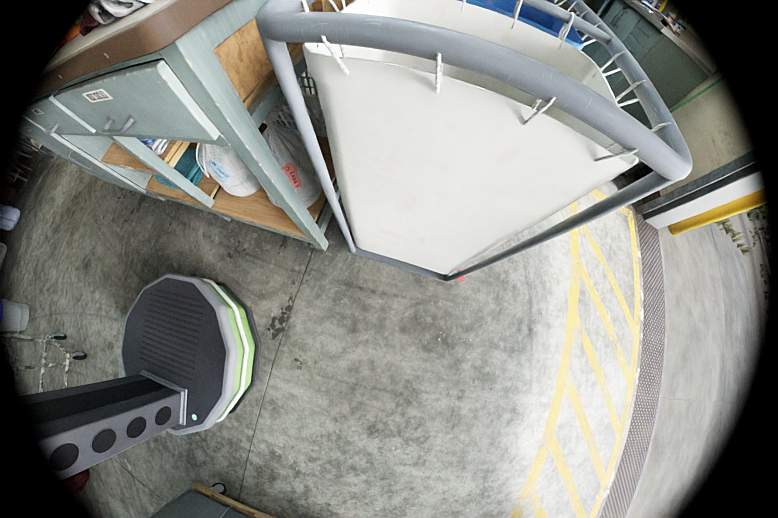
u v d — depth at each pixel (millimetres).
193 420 500
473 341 852
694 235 1106
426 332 857
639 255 999
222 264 894
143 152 439
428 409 779
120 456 592
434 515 648
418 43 100
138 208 956
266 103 312
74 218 927
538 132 147
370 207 397
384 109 183
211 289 641
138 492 549
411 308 879
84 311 775
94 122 250
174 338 561
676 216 878
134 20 85
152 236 915
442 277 753
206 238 922
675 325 885
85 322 760
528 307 894
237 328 661
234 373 574
